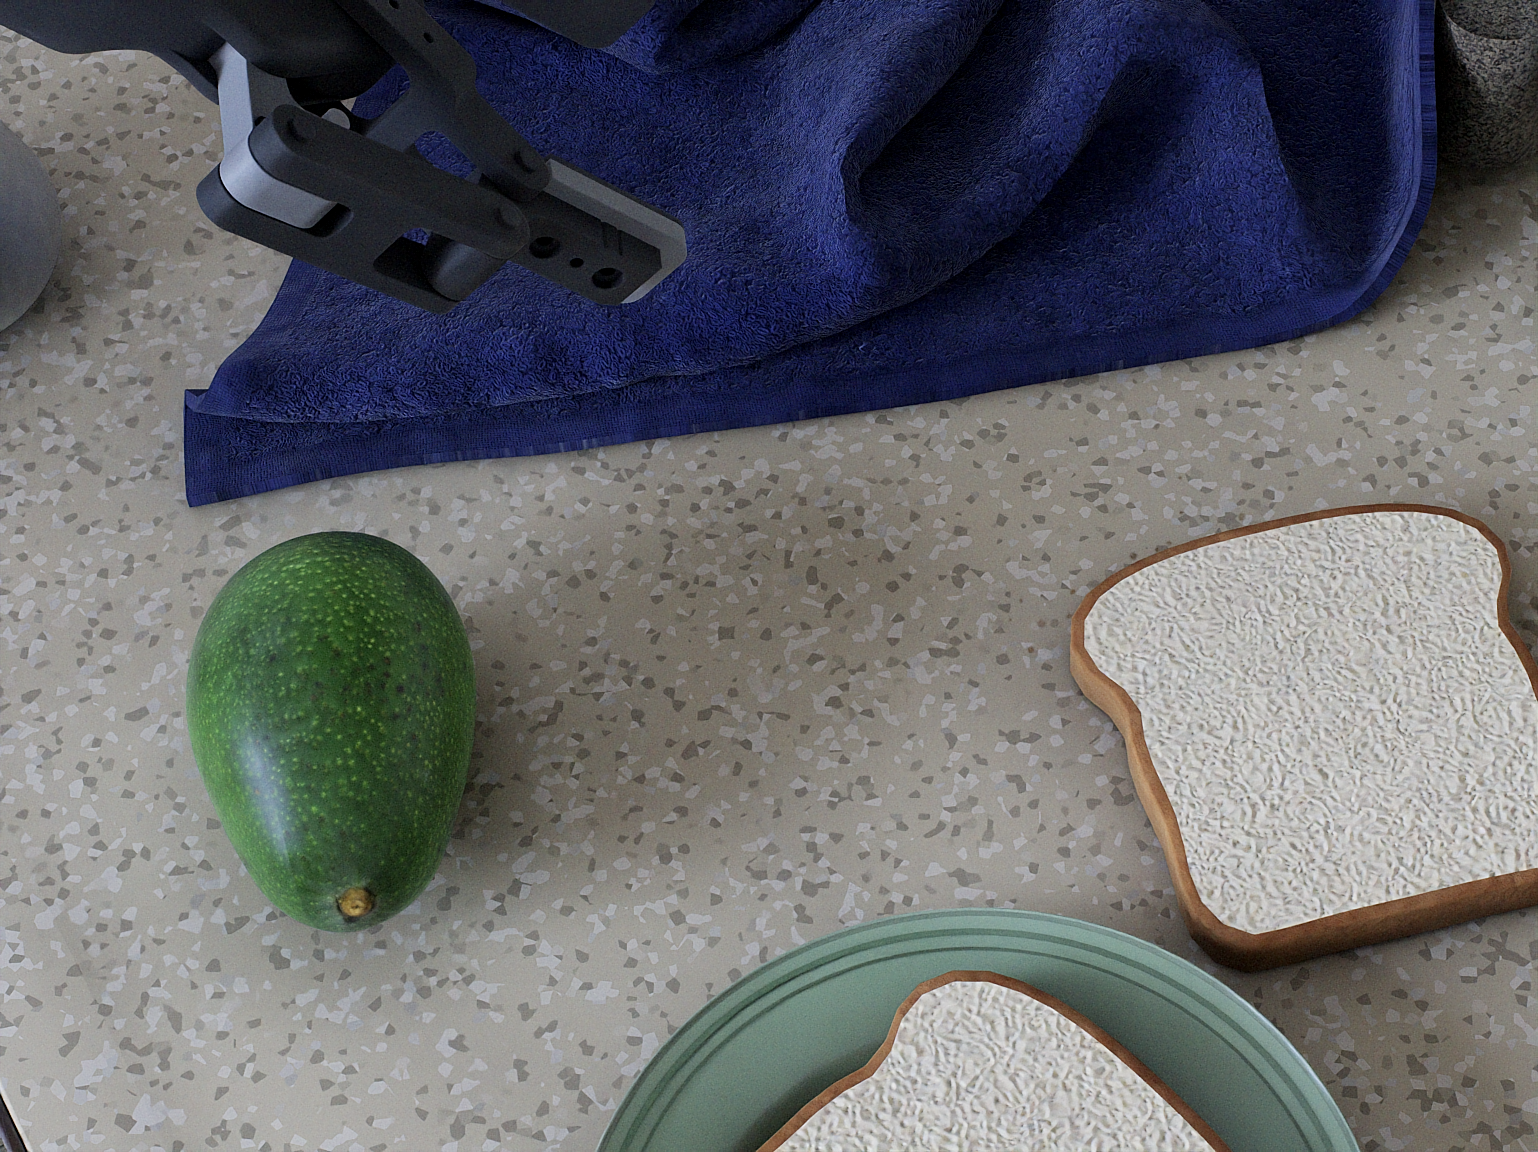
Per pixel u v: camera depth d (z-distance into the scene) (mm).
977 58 973
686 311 906
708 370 910
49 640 883
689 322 905
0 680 877
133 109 991
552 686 866
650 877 832
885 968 796
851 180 913
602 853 837
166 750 861
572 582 884
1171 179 943
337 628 795
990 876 827
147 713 868
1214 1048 779
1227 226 930
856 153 916
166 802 852
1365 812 815
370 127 680
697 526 893
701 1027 787
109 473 914
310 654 792
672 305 907
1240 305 920
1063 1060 768
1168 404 907
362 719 790
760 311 904
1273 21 980
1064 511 889
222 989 821
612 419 909
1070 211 943
